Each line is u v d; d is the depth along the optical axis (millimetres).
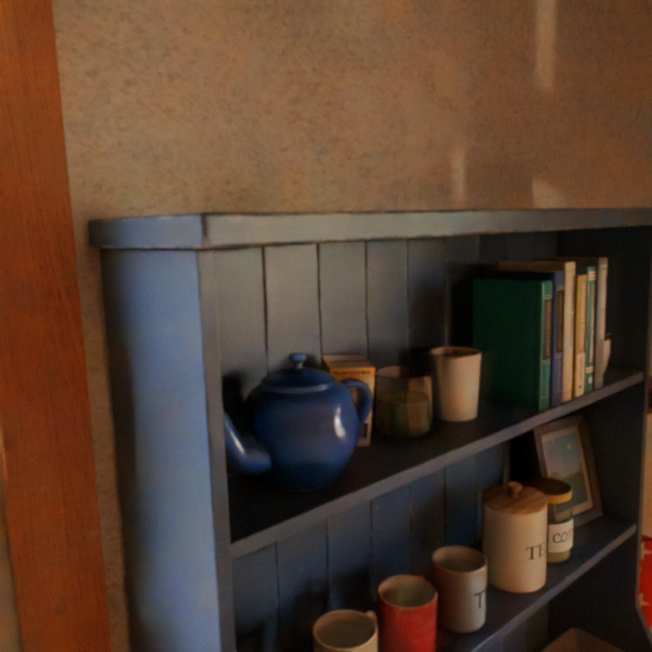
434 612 872
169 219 549
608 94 1457
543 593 1043
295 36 852
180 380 594
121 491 729
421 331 1049
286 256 844
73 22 661
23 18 613
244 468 681
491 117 1165
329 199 920
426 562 1119
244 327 810
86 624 715
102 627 728
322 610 955
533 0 1219
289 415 685
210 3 764
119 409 704
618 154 1520
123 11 695
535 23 1231
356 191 955
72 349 674
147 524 688
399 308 1006
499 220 792
